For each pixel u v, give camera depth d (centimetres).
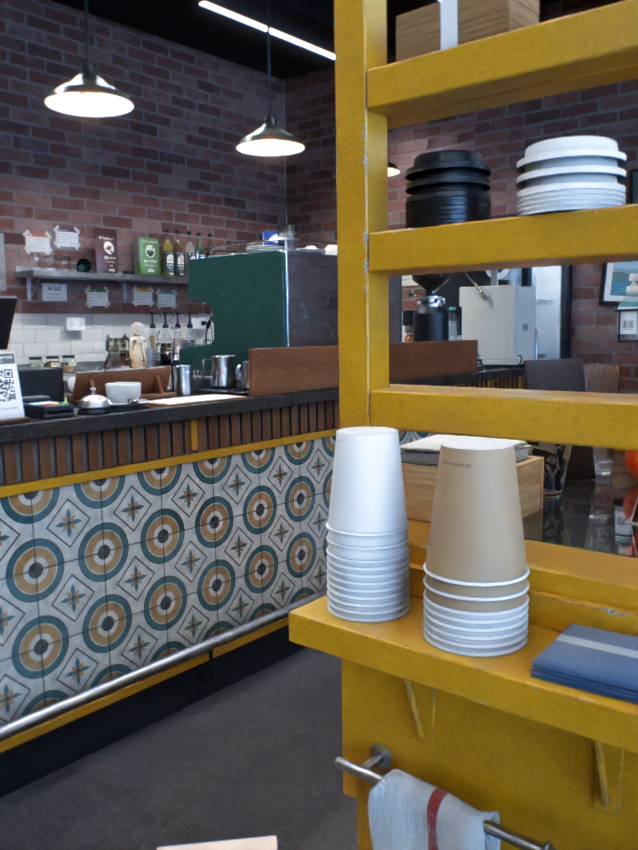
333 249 298.7
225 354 278.4
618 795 65.8
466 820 70.4
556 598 67.1
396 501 70.2
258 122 555.8
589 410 64.7
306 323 267.8
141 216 482.3
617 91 420.9
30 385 210.7
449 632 63.3
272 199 572.1
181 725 219.4
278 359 246.5
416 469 86.6
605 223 62.3
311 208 568.6
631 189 419.9
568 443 66.2
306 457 266.3
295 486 262.7
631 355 430.8
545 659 58.5
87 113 241.6
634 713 52.7
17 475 184.1
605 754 66.3
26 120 418.9
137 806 181.5
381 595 70.2
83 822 175.4
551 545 76.3
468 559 61.9
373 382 80.0
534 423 68.0
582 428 65.2
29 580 187.9
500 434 70.2
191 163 510.5
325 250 281.4
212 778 192.9
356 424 80.8
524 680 58.0
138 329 258.4
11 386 180.8
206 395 241.5
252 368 238.1
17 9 410.2
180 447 221.6
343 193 78.9
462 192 71.8
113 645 208.4
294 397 250.3
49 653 193.3
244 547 245.4
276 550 257.3
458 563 62.3
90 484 199.8
